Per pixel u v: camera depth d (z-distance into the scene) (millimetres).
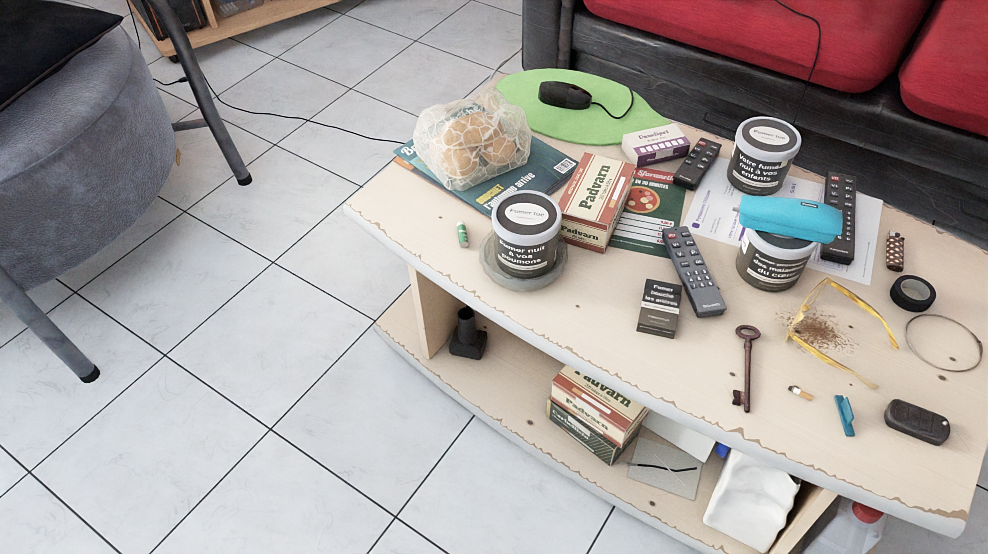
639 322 1017
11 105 1371
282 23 2402
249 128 2024
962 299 1062
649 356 1004
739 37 1597
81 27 1456
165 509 1287
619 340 1024
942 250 1128
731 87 1712
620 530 1247
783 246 1011
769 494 1046
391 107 2078
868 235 1152
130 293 1626
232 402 1431
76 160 1346
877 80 1516
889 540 1228
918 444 909
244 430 1389
